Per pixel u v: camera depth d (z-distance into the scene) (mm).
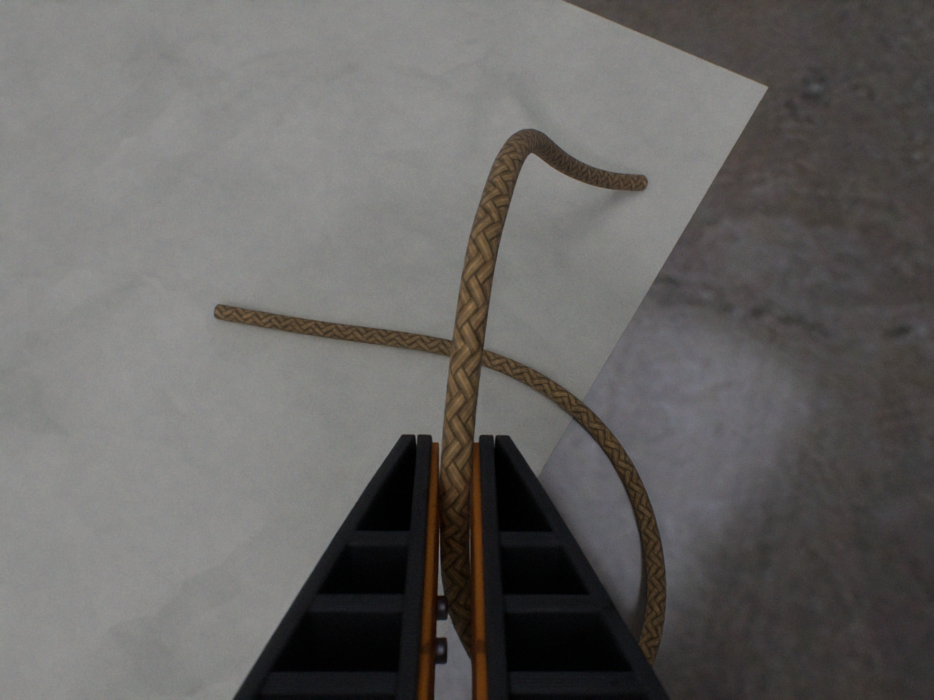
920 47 207
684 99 214
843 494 184
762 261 200
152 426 217
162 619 204
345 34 238
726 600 183
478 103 225
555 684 73
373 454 205
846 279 196
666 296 202
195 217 231
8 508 219
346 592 92
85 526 214
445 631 191
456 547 109
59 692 204
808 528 184
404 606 81
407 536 90
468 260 103
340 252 221
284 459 209
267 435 211
